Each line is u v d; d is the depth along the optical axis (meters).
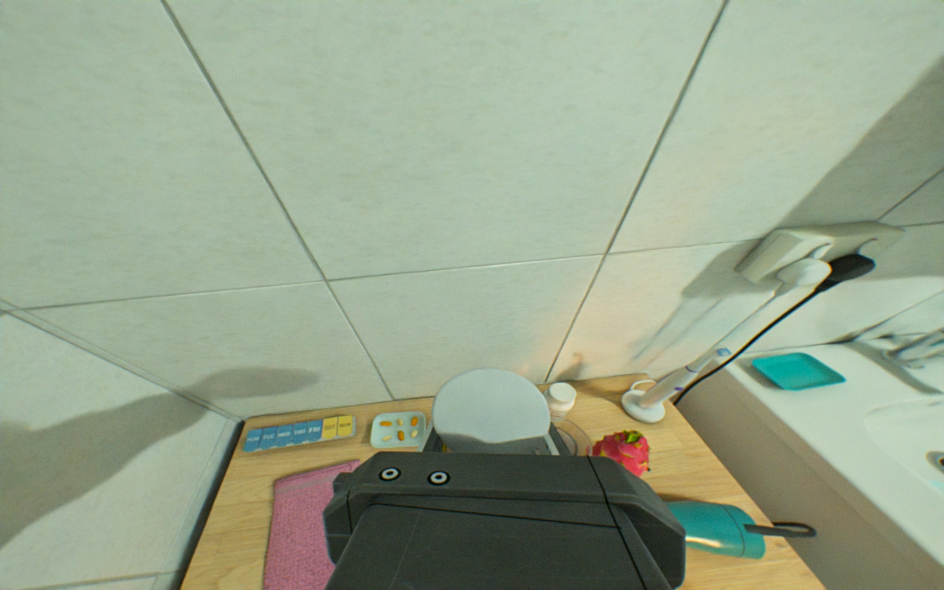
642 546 0.083
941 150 0.278
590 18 0.178
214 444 0.555
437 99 0.203
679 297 0.427
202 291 0.322
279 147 0.216
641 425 0.548
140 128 0.198
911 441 0.572
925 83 0.228
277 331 0.391
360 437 0.558
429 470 0.115
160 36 0.166
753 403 0.541
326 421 0.562
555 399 0.502
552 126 0.225
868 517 0.412
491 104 0.209
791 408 0.513
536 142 0.233
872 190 0.307
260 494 0.492
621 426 0.549
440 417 0.166
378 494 0.107
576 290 0.389
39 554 0.308
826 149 0.264
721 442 0.625
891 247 0.386
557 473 0.111
